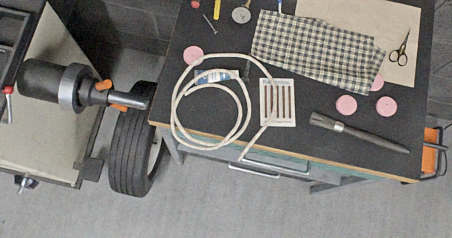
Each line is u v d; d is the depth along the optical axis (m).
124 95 1.109
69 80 1.053
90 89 1.086
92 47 1.931
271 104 0.943
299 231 1.755
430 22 1.032
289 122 0.940
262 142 0.925
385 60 0.996
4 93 1.007
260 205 1.776
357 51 0.993
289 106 0.944
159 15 1.543
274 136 0.930
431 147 1.526
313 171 1.405
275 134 0.932
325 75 0.958
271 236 1.743
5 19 1.060
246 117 0.939
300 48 0.987
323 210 1.784
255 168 1.697
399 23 1.026
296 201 1.789
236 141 0.931
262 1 1.022
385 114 0.946
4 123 1.042
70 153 1.591
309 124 0.942
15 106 1.097
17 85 1.078
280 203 1.783
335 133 0.940
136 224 1.727
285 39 0.992
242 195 1.783
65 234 1.700
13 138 1.125
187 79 0.956
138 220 1.732
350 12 1.026
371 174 1.018
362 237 1.762
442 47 1.322
